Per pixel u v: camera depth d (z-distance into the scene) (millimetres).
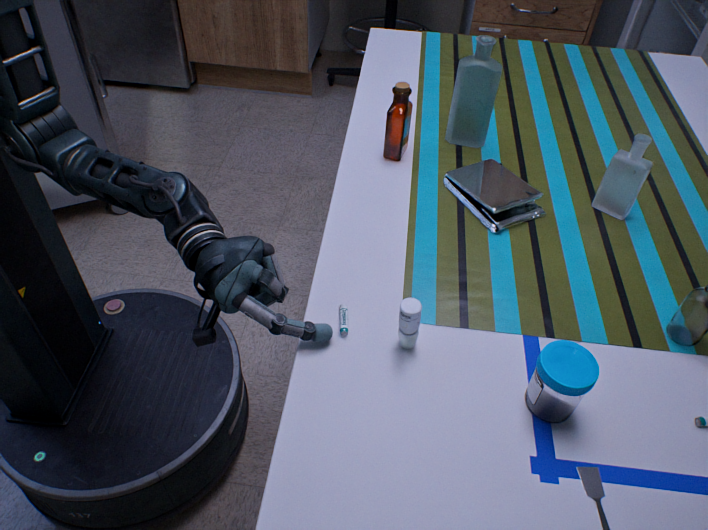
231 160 2227
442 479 555
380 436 584
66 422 1135
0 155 881
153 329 1317
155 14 2303
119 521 1137
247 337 1620
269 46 2381
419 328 687
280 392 1497
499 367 651
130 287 1735
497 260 775
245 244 651
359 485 547
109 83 2615
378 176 902
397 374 639
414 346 667
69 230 1904
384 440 581
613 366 659
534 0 2122
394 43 1255
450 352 664
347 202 853
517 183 851
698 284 759
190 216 672
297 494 538
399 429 591
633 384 643
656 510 542
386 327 686
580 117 1058
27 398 1085
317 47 2595
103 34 2394
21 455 1090
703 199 894
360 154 944
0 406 1162
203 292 672
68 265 1110
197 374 1234
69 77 1594
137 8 2295
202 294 667
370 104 1062
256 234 1929
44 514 1171
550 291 738
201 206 680
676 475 567
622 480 561
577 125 1037
